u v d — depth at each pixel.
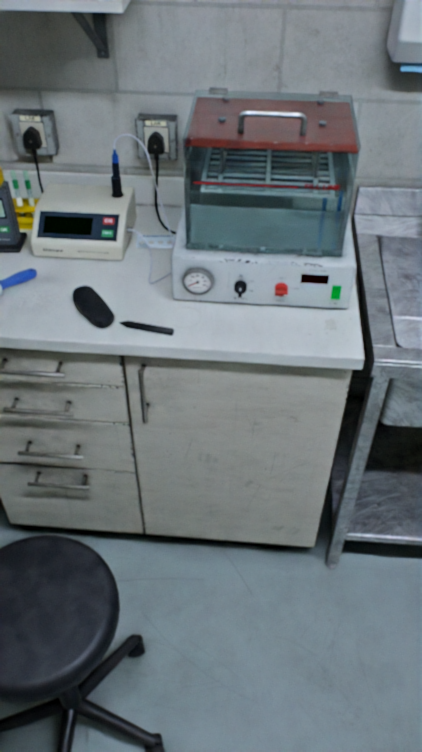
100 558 1.330
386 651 1.803
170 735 1.649
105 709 1.603
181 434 1.613
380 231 1.699
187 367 1.448
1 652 1.185
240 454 1.648
